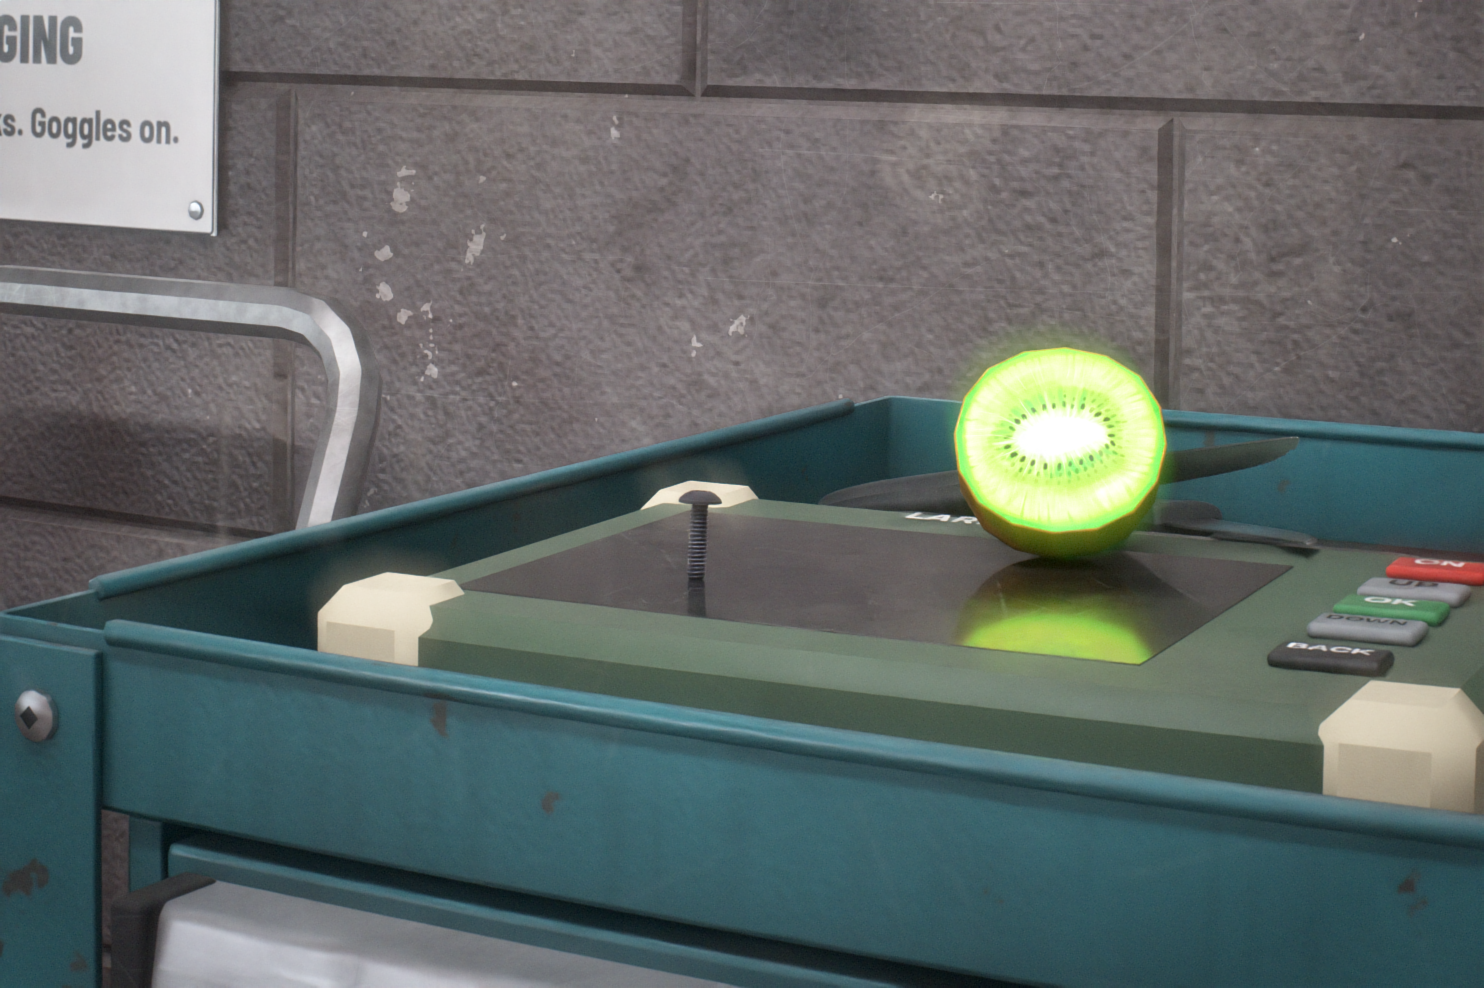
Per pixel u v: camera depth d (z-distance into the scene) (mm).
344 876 591
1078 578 727
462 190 1197
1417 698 587
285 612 725
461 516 794
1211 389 1042
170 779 609
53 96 1296
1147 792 503
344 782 587
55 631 625
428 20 1205
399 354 1211
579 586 708
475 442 1192
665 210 1150
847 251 1112
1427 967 481
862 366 1109
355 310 1222
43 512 1309
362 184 1221
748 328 1132
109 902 1286
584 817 560
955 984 529
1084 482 742
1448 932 479
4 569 1315
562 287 1173
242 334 1181
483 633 673
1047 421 753
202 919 581
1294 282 1028
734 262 1135
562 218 1173
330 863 599
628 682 654
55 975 621
